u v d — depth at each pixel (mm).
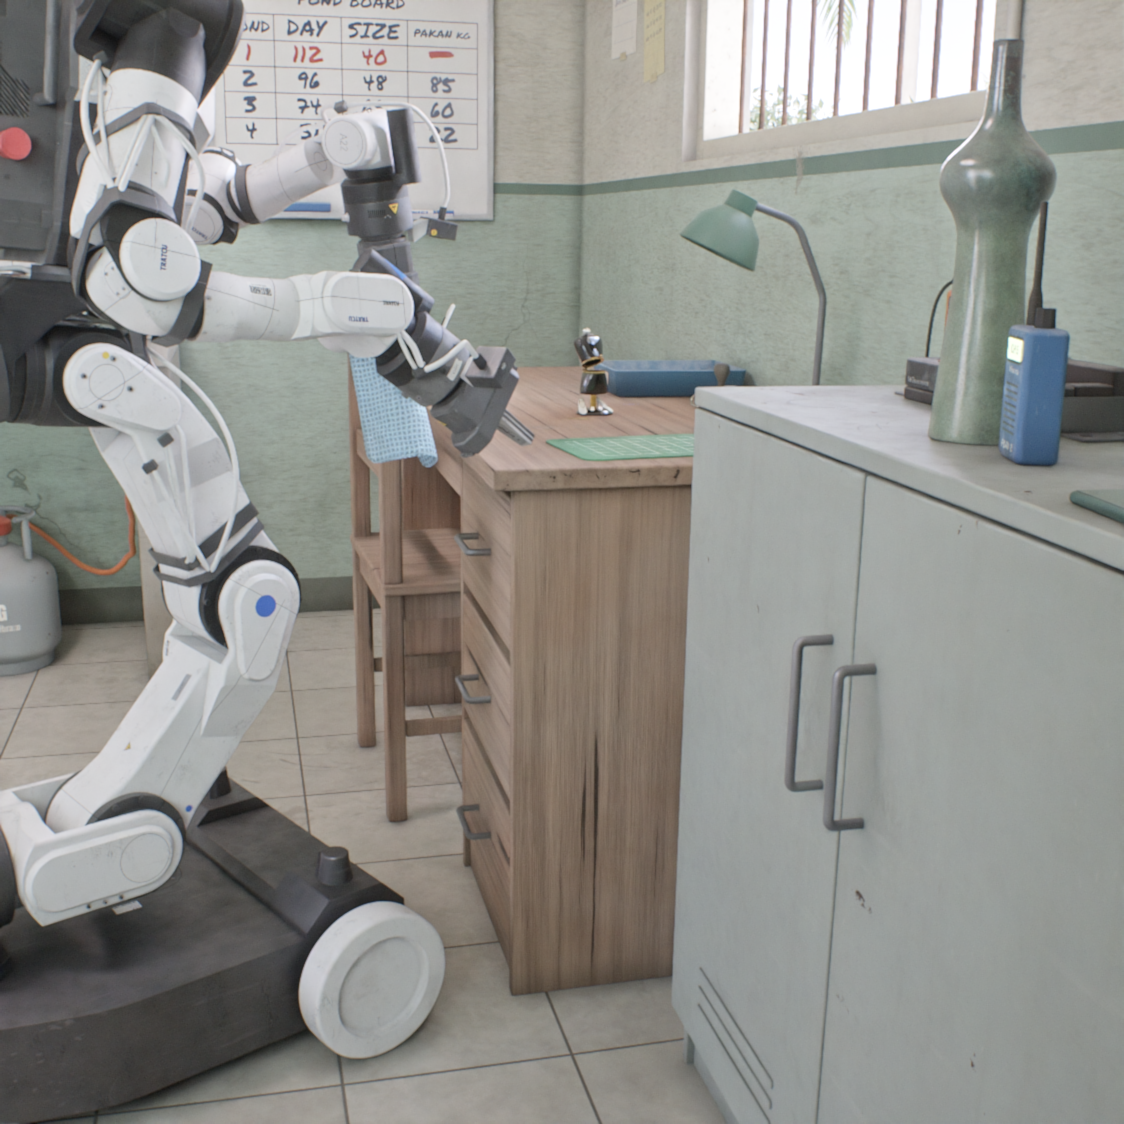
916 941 1032
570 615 1720
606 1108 1602
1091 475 968
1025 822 877
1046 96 1514
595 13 3361
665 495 1711
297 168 1707
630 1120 1581
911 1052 1047
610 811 1805
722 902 1471
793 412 1286
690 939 1588
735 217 1928
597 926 1844
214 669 1680
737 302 2499
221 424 1561
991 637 909
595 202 3446
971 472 971
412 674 2943
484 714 1951
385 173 1686
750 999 1397
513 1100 1615
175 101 1277
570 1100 1617
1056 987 848
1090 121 1438
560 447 1789
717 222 1920
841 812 1163
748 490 1340
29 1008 1495
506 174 3518
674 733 1799
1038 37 1522
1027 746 871
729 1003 1462
